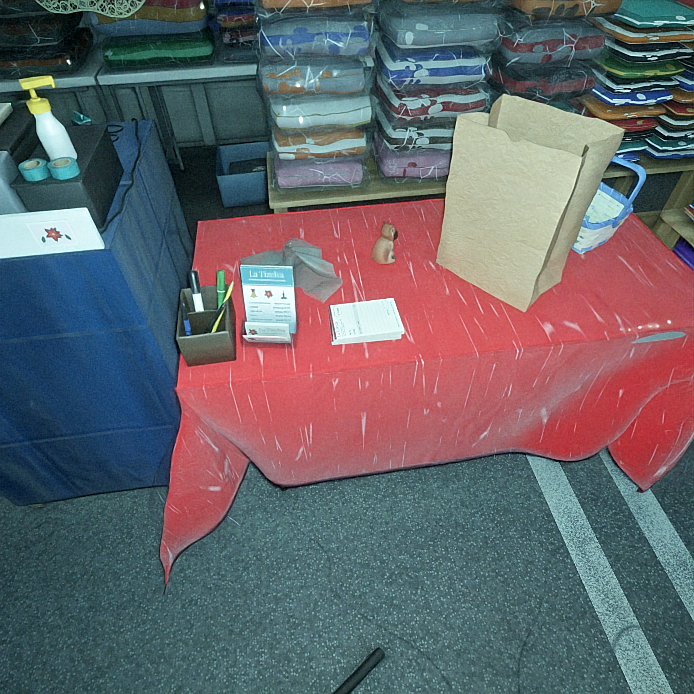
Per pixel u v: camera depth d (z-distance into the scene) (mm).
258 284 942
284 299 956
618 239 1207
